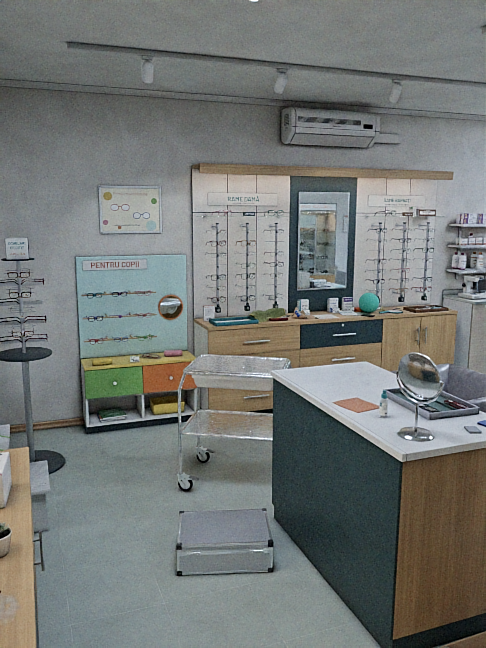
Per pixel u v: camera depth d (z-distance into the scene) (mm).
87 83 4285
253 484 3757
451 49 3360
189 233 4850
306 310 5174
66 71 3920
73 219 4512
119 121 4504
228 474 3899
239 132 4848
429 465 2178
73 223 4517
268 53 3458
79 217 4525
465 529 2299
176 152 4697
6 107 4218
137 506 3471
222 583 2754
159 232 4750
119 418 4647
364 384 2949
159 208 4717
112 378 4529
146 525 3261
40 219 4429
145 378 4622
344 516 2541
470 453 2239
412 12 2742
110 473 3908
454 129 5573
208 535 2870
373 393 2803
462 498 2265
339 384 2948
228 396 4769
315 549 2831
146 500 3544
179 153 4707
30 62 3686
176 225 4800
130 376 4576
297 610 2569
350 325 5056
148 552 3003
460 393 3631
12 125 4252
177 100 4629
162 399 4952
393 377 3076
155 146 4631
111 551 3011
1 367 4517
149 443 4416
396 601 2238
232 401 4789
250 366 3632
